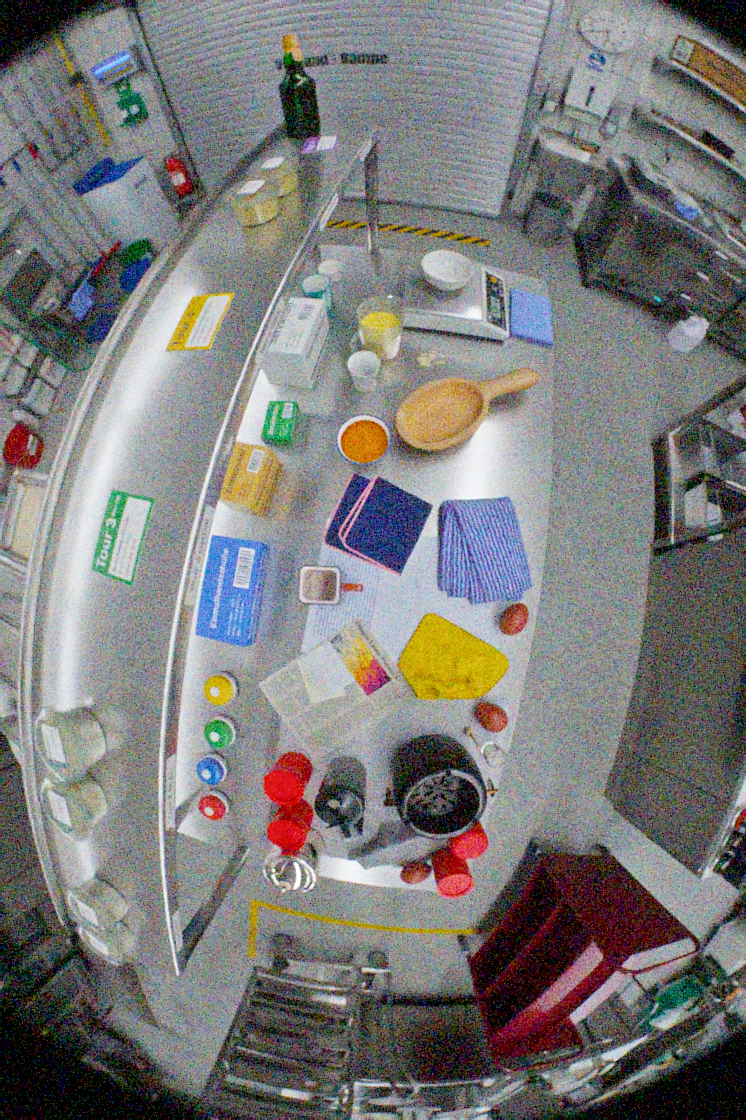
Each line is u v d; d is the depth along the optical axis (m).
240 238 0.446
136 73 0.671
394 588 0.816
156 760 0.328
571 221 1.951
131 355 0.411
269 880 0.563
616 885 1.004
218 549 0.766
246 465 0.748
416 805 0.633
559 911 0.959
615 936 0.649
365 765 0.751
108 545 0.366
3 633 0.757
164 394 0.398
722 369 1.945
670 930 0.589
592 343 1.937
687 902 1.266
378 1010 0.951
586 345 1.933
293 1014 0.829
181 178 1.771
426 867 0.670
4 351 1.434
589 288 2.024
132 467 0.383
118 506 0.373
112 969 1.118
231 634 0.737
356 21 0.601
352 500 0.843
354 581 0.819
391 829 0.703
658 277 1.595
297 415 0.873
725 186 0.960
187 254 0.444
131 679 0.343
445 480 0.854
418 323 0.896
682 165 1.025
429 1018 0.970
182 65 0.739
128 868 0.297
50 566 0.364
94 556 0.364
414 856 0.707
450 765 0.589
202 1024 1.020
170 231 2.126
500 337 0.898
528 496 0.847
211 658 0.791
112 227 1.765
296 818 0.639
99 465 0.384
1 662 0.746
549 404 0.887
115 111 0.956
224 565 0.760
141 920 0.277
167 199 2.065
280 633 0.801
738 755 0.773
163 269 0.440
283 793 0.634
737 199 0.989
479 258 2.049
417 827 0.563
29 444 1.688
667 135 0.865
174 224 2.124
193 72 0.833
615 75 0.613
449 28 0.612
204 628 0.739
